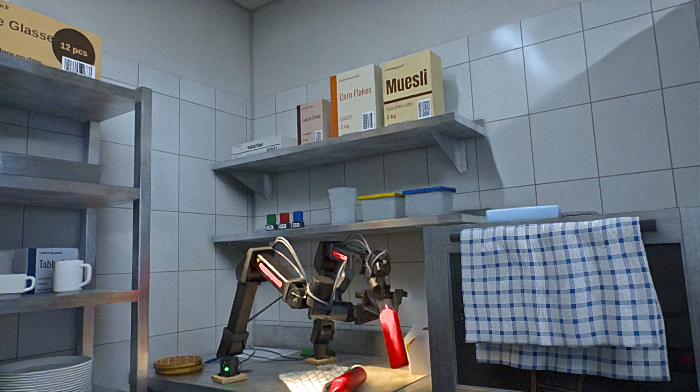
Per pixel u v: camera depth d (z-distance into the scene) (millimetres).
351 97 1967
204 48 2367
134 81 2033
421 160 1992
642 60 1579
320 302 1414
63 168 1461
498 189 1805
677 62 1524
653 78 1557
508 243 1051
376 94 1915
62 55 1480
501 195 1796
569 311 959
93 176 1534
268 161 2157
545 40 1756
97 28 1936
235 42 2540
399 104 1839
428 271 1223
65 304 1376
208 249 2247
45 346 1654
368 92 1923
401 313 1982
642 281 912
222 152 2378
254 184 2383
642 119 1564
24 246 1635
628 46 1605
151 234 2021
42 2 1776
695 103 1489
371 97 1913
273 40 2543
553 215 1181
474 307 1080
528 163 1752
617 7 1634
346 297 2139
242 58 2569
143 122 1635
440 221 1618
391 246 2035
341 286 1463
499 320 1048
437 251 1214
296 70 2433
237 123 2479
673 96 1522
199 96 2301
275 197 2427
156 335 1990
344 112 1980
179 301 2094
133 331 1551
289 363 1942
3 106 1630
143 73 2072
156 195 2059
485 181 1835
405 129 1723
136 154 1628
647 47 1574
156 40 2151
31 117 1696
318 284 1419
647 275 907
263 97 2547
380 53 2161
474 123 1766
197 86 2298
